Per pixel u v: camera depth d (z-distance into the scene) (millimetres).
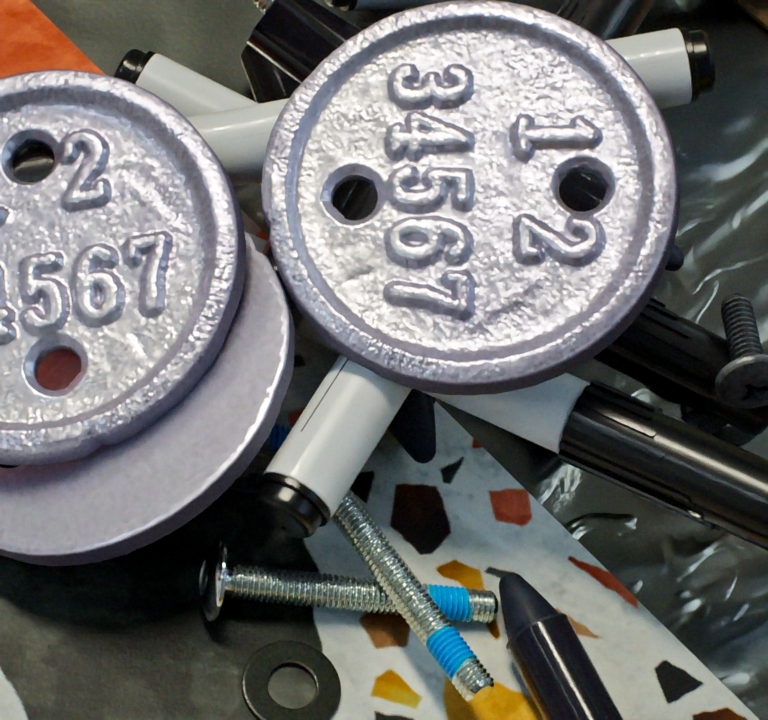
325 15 414
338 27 413
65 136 346
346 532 347
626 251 333
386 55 346
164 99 372
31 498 330
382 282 335
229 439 324
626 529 372
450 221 336
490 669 347
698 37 348
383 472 366
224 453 323
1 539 327
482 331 332
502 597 348
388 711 339
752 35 457
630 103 339
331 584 341
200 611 342
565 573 362
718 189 426
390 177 340
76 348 334
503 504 368
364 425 332
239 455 322
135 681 332
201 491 320
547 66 344
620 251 334
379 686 341
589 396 343
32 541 325
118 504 324
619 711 337
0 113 349
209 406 329
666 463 336
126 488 325
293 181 341
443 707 341
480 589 350
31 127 348
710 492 334
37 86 348
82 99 347
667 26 453
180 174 342
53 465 332
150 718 329
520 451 377
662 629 359
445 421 376
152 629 339
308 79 345
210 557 336
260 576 338
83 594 340
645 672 353
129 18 420
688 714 350
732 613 366
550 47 344
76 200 341
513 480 371
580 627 356
